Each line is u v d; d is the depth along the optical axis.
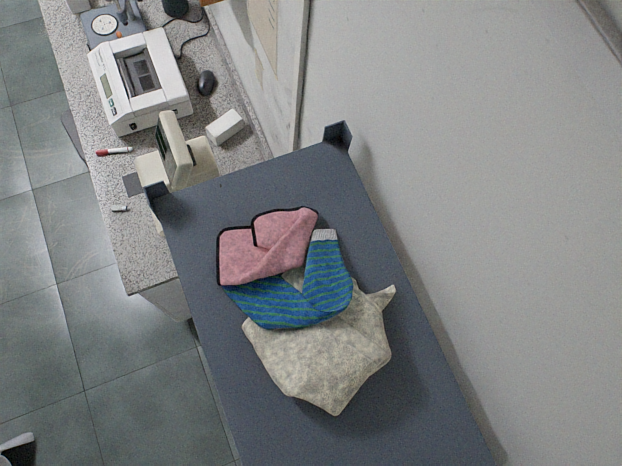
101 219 2.571
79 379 2.317
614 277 0.375
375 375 0.685
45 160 2.660
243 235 0.735
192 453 2.241
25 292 2.432
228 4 1.484
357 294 0.683
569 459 0.531
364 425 0.664
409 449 0.657
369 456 0.652
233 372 0.677
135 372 2.339
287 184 0.770
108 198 1.678
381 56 0.623
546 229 0.432
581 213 0.385
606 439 0.456
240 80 1.749
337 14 0.710
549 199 0.415
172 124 1.296
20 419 2.249
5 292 2.427
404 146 0.652
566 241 0.413
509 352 0.575
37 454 2.207
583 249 0.397
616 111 0.306
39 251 2.500
